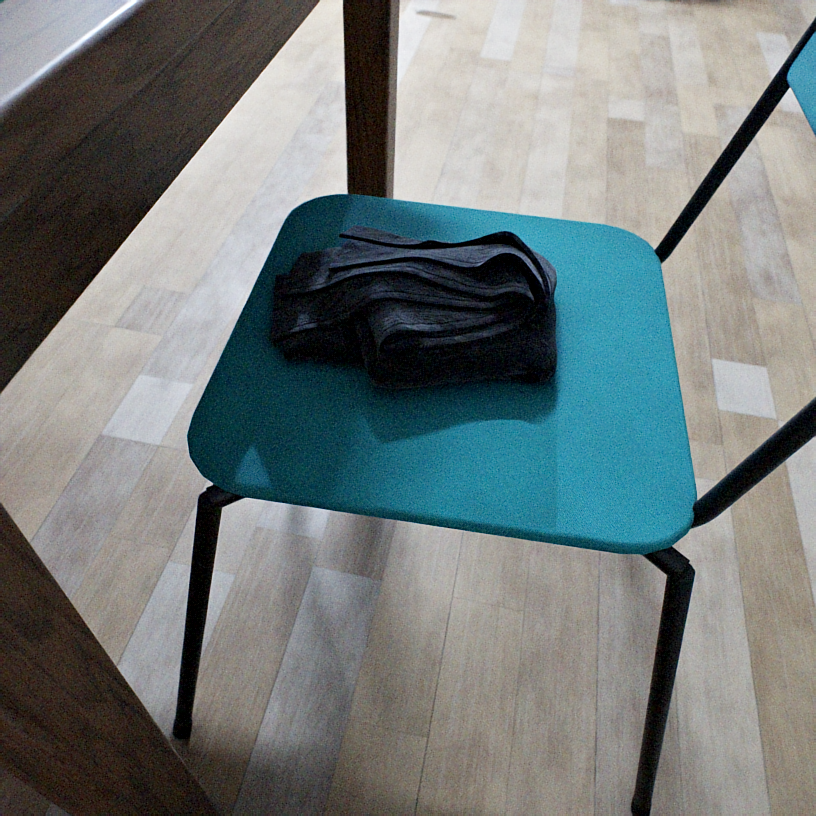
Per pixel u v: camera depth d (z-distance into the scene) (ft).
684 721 2.684
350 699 2.686
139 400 3.653
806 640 2.924
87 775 1.217
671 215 5.040
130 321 4.053
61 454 3.401
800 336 4.214
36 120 0.659
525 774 2.536
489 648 2.844
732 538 3.242
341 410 1.711
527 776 2.532
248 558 3.069
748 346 4.134
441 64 6.606
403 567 3.071
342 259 1.975
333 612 2.919
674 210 5.086
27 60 0.677
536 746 2.602
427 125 5.790
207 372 3.808
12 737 1.032
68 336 3.949
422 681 2.744
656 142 5.761
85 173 0.989
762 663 2.850
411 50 6.794
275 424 1.672
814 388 3.922
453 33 7.121
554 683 2.760
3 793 2.426
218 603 2.924
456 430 1.684
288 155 5.374
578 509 1.546
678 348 4.096
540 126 5.862
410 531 3.195
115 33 0.757
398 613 2.928
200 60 1.264
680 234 2.129
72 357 3.840
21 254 0.888
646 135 5.835
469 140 5.651
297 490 1.549
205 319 4.092
